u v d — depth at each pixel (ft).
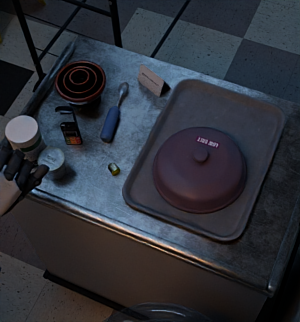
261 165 4.663
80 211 4.436
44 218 5.082
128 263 5.150
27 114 4.951
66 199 4.601
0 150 3.934
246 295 4.487
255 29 9.586
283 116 4.835
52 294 7.406
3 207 3.848
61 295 7.394
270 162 4.693
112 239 4.747
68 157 4.803
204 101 5.023
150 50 9.452
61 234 5.288
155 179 4.579
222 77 9.098
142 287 5.661
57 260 6.248
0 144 4.786
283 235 4.361
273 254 4.287
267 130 4.840
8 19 9.956
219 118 4.924
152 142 4.804
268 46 9.384
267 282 4.109
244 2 9.916
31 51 8.251
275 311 6.872
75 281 6.769
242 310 4.873
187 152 4.514
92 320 7.211
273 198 4.525
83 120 4.990
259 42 9.437
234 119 4.912
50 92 5.164
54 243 5.679
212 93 5.059
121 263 5.249
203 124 4.900
